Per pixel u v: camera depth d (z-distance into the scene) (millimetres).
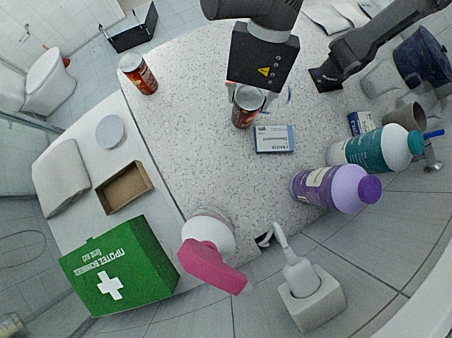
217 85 427
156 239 398
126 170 407
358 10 456
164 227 405
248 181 412
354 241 243
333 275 207
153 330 265
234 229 405
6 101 751
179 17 1414
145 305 390
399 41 449
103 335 274
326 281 161
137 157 416
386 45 444
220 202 409
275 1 126
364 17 429
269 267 331
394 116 363
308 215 406
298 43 181
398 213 213
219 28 440
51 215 396
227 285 175
